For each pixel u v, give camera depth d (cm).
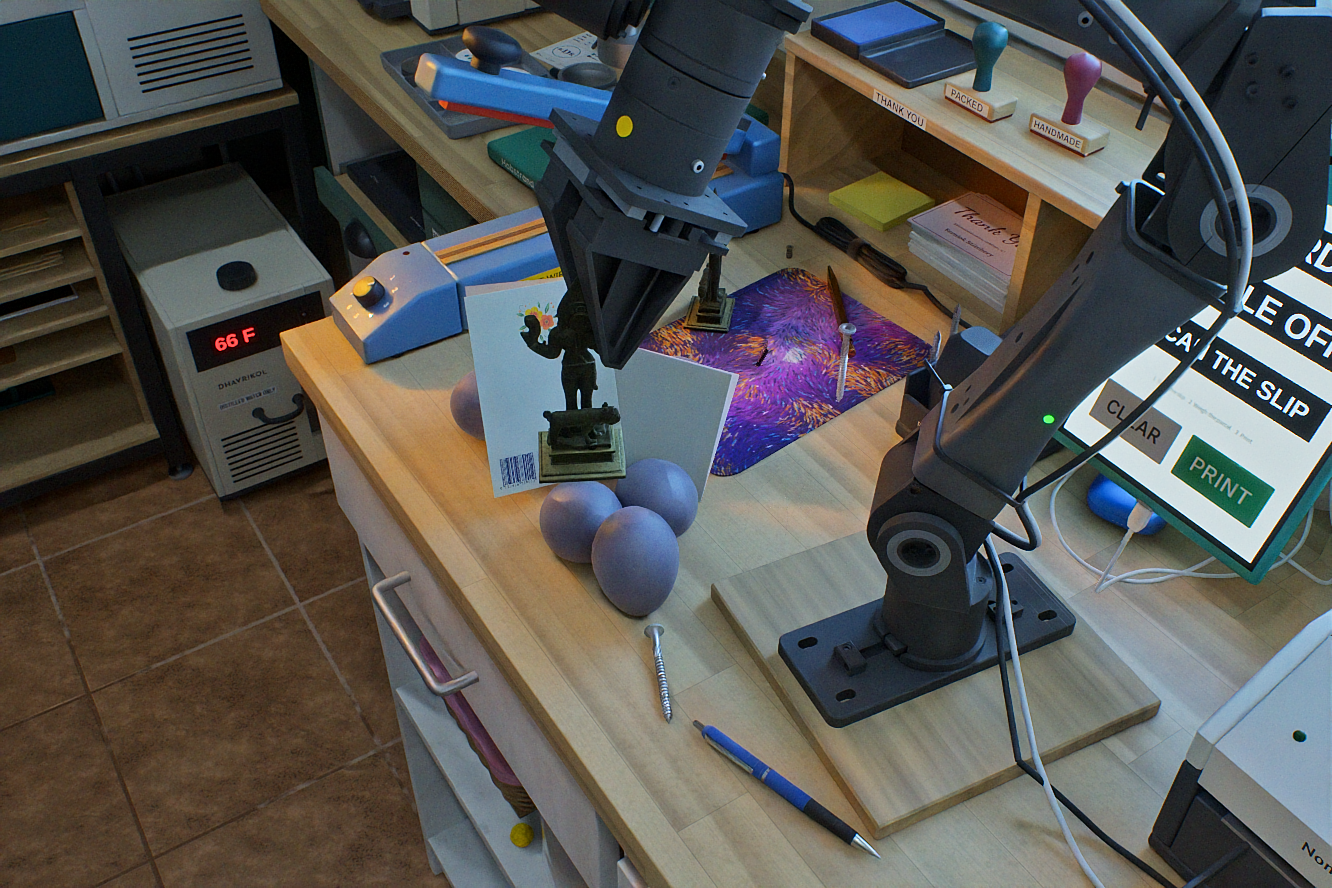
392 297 107.5
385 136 206.1
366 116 202.3
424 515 94.5
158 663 198.3
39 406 228.2
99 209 194.9
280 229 218.3
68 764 184.0
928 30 120.6
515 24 176.1
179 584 210.9
